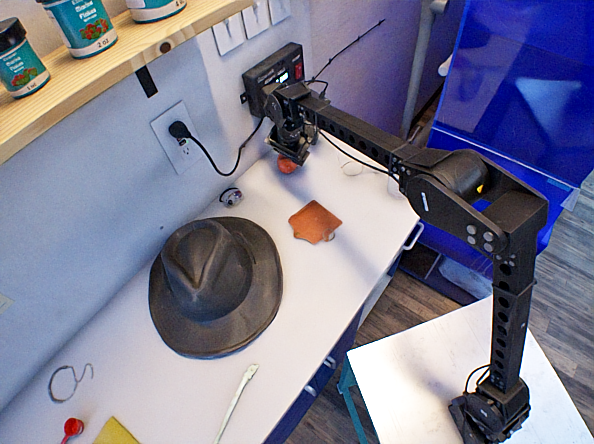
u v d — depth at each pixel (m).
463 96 0.778
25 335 0.557
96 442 0.526
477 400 0.461
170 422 0.549
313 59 0.932
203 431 0.537
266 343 0.624
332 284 0.685
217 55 0.635
